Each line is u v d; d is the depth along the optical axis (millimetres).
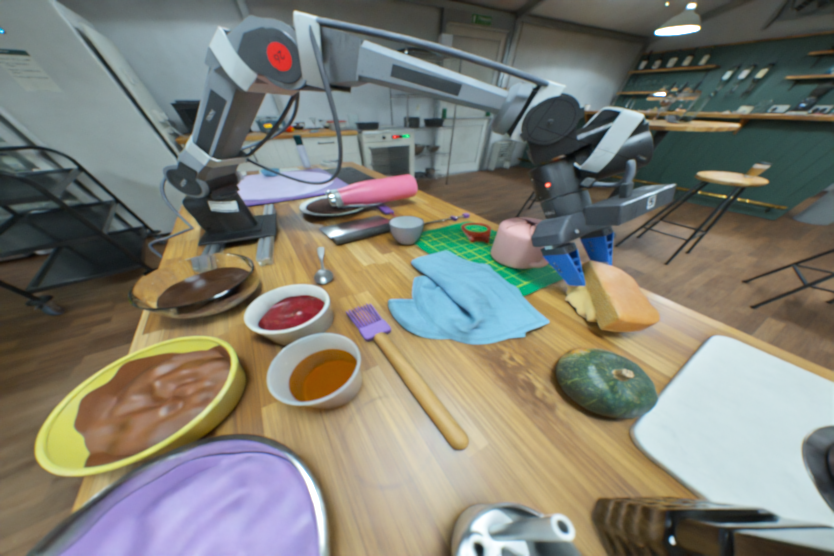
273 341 268
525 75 212
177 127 2234
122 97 1537
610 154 251
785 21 3030
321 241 482
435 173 3707
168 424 189
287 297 311
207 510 146
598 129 245
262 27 213
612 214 222
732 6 3252
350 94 2663
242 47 226
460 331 271
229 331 292
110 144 1654
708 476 172
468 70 3034
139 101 1602
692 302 1469
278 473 158
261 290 356
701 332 290
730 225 2385
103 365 1122
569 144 254
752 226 2366
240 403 222
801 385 227
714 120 2514
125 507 138
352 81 249
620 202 222
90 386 199
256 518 142
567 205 287
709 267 1780
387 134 2499
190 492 149
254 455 166
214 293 311
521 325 288
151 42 1849
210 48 243
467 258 424
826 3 2752
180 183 376
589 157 254
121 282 1641
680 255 1920
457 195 3166
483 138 3863
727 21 3348
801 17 2917
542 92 224
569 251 287
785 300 1483
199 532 137
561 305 329
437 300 305
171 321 306
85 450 175
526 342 278
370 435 201
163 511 141
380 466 184
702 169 2729
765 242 2096
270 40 219
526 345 275
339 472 181
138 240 1773
